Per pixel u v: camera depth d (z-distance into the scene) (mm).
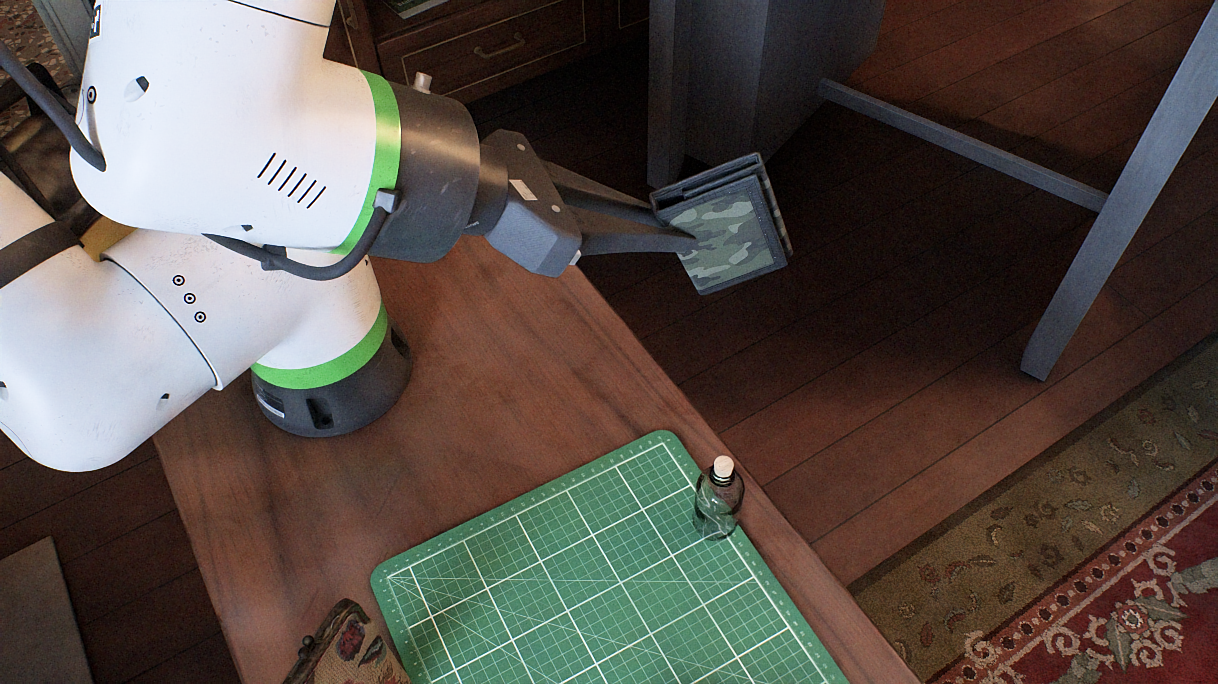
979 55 2332
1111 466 1568
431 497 800
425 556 762
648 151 1963
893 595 1433
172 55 387
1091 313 1789
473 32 1917
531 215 539
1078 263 1469
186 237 652
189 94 394
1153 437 1603
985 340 1753
